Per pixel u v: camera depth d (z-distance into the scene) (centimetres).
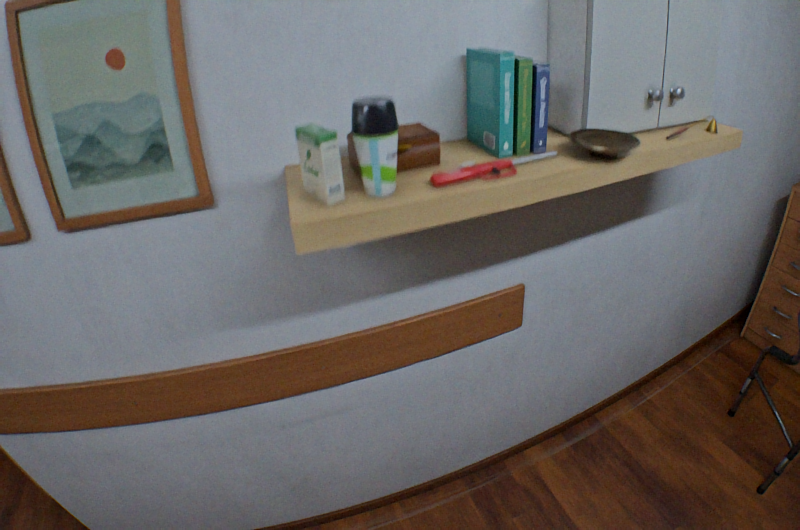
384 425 109.3
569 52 85.7
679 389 170.8
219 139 68.0
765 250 199.8
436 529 114.7
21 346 55.7
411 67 80.4
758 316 187.1
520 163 74.2
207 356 78.4
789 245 168.9
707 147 91.0
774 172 173.1
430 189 64.4
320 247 56.0
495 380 123.7
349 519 116.1
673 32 88.9
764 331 183.4
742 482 117.2
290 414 93.3
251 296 79.5
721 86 129.3
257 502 98.4
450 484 133.4
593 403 161.4
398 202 60.0
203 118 65.6
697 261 159.5
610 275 131.7
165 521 84.9
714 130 94.3
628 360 161.0
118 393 68.2
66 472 65.6
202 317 75.6
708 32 95.1
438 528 115.1
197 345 76.6
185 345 75.3
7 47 44.0
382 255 90.8
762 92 145.1
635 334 155.1
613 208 120.9
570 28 83.9
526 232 107.7
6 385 54.4
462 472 134.7
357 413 103.1
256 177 73.2
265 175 73.9
